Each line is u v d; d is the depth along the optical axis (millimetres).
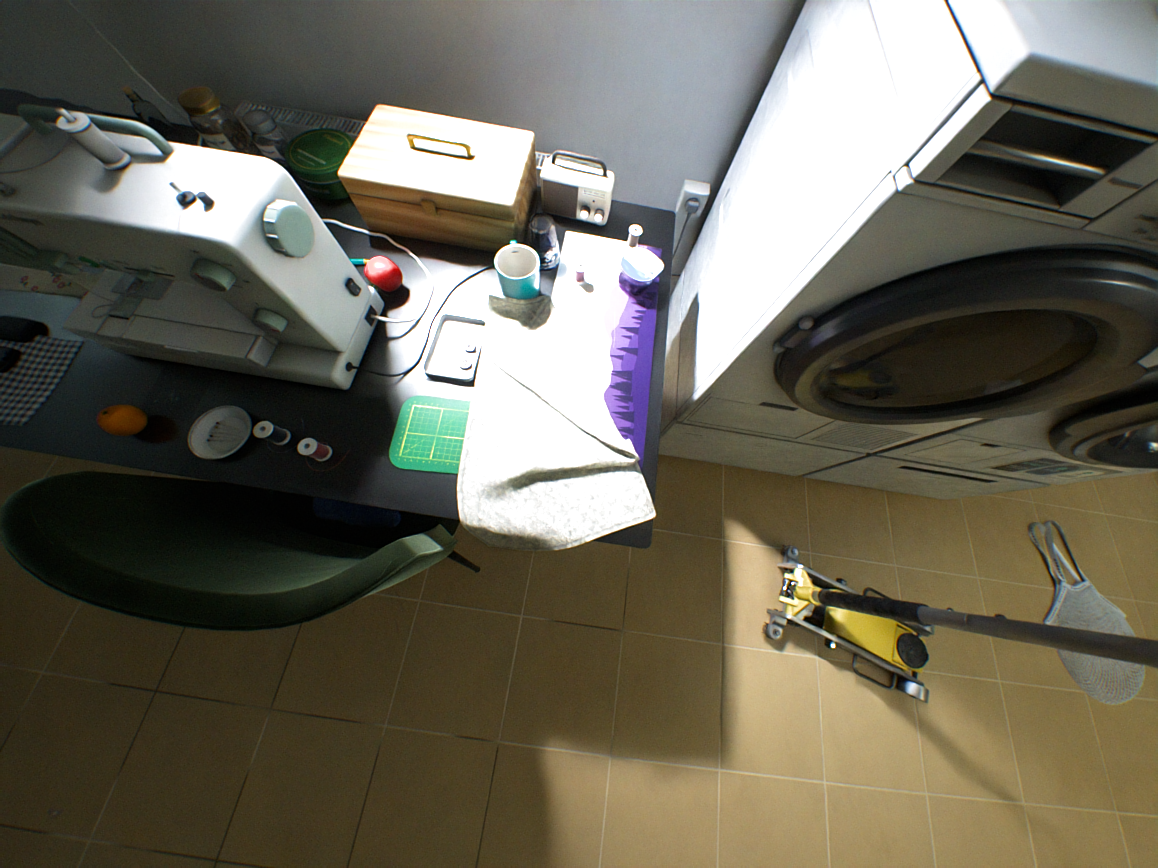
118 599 395
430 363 658
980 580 1333
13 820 891
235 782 960
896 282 477
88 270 664
